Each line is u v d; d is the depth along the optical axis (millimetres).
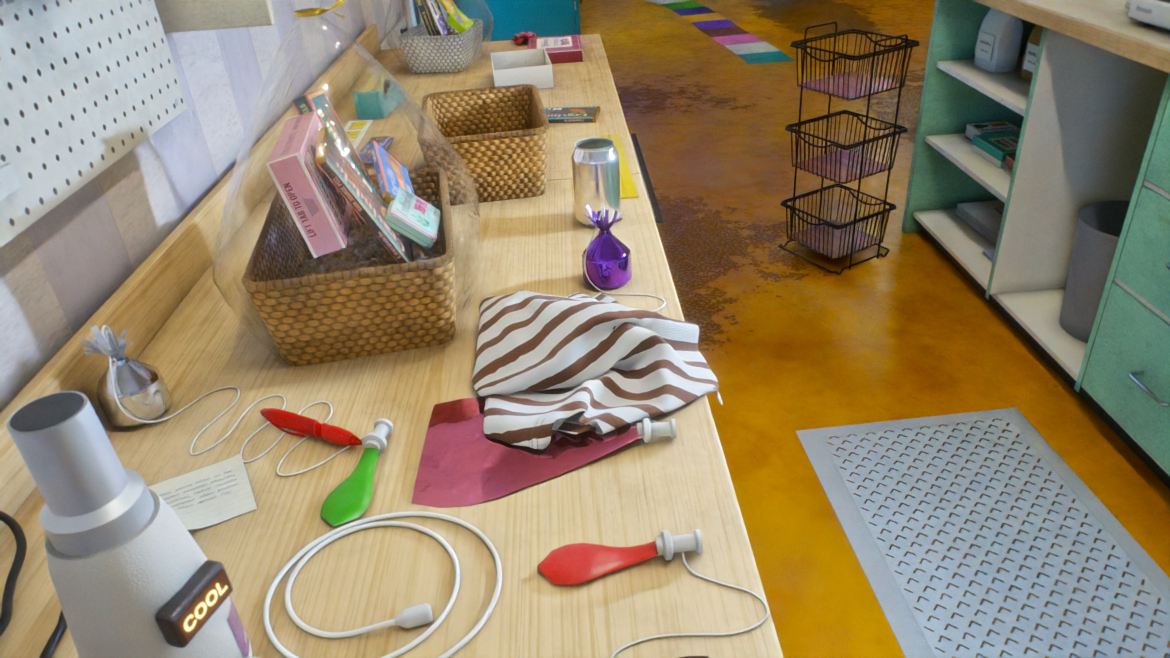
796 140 2852
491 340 844
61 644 582
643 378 805
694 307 2719
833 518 1857
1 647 582
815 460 2024
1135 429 1876
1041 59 2133
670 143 4177
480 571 619
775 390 2292
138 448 775
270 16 1092
